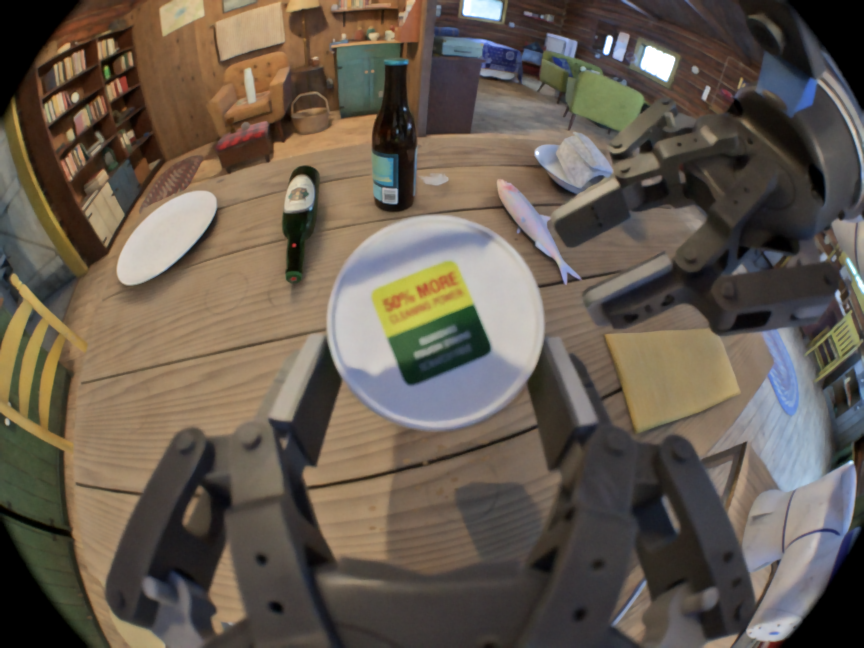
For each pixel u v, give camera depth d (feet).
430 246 0.311
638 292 0.303
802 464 2.557
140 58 3.361
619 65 11.297
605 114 8.380
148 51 3.372
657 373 1.173
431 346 0.297
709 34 4.549
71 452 1.068
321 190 1.728
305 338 1.162
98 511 0.516
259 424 0.198
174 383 0.973
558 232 0.431
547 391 0.271
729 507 0.959
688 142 0.262
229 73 5.693
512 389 0.292
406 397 0.292
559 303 1.363
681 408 1.072
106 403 0.829
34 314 3.090
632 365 1.187
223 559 0.638
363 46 6.274
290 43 6.050
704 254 0.237
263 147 6.046
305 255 1.410
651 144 0.357
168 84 4.976
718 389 1.130
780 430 3.227
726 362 1.232
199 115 6.659
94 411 0.782
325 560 0.168
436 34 12.472
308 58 6.772
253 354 1.099
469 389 0.294
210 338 1.113
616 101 7.666
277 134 7.635
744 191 0.193
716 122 0.242
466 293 0.304
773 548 0.483
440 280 0.305
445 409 0.291
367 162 1.945
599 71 11.725
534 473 0.940
